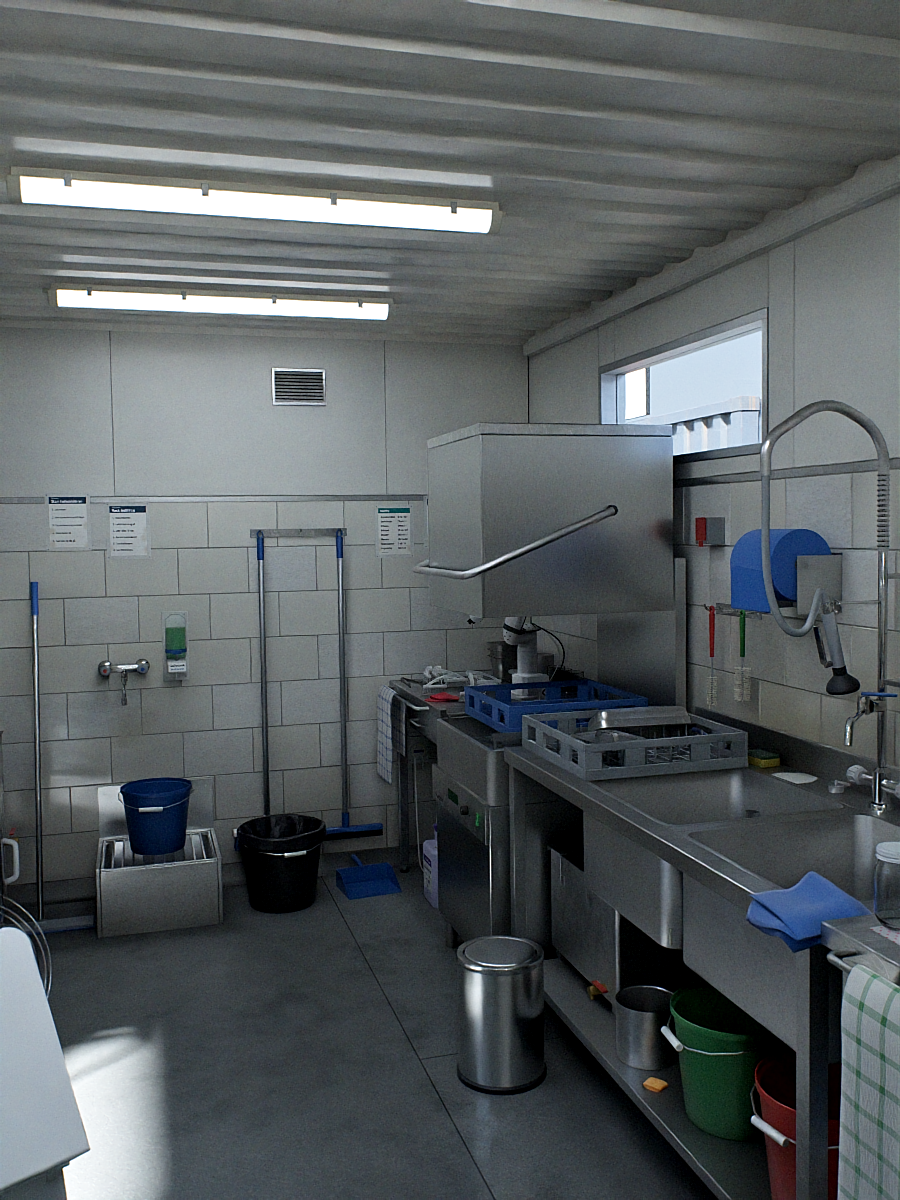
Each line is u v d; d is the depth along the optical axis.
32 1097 1.772
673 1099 2.570
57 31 1.885
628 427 3.502
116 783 4.617
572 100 2.281
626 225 3.231
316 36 1.933
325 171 2.643
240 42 1.938
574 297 4.143
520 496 3.409
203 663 4.693
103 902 4.179
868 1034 1.576
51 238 3.204
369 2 1.798
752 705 3.283
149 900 4.228
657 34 1.931
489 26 1.891
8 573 4.452
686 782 3.044
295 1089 3.026
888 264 2.635
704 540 3.402
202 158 2.537
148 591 4.613
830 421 2.873
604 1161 2.661
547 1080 3.054
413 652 4.958
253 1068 3.148
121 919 4.201
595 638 4.399
